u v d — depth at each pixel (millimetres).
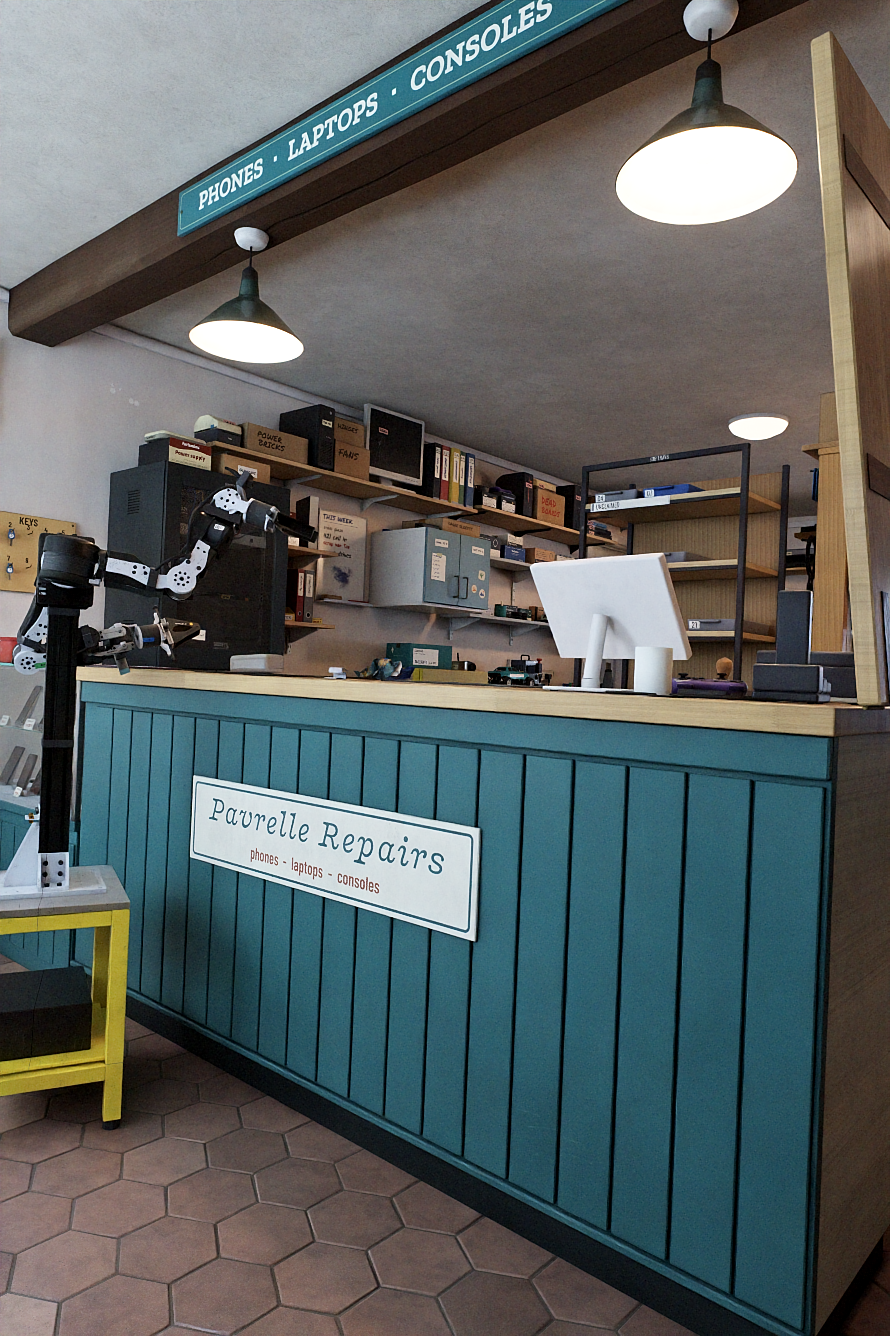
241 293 2496
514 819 1538
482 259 2971
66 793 1936
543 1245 1517
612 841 1410
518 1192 1503
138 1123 1875
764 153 1613
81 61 2072
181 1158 1749
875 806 1352
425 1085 1654
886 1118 1445
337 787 1840
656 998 1351
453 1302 1379
